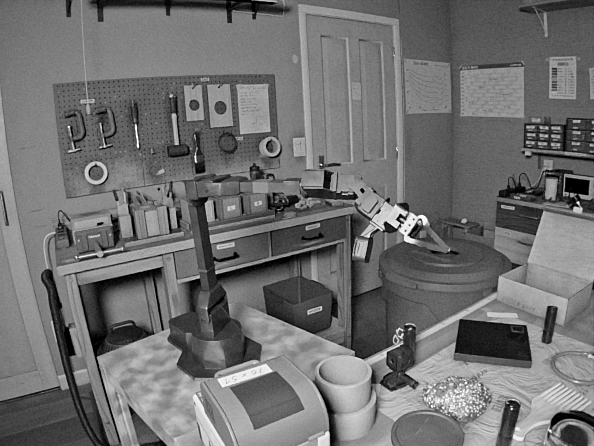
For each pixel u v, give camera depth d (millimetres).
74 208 1963
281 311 2230
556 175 2439
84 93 1865
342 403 576
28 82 1732
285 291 2463
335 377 656
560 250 974
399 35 2884
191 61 2146
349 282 2220
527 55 2675
